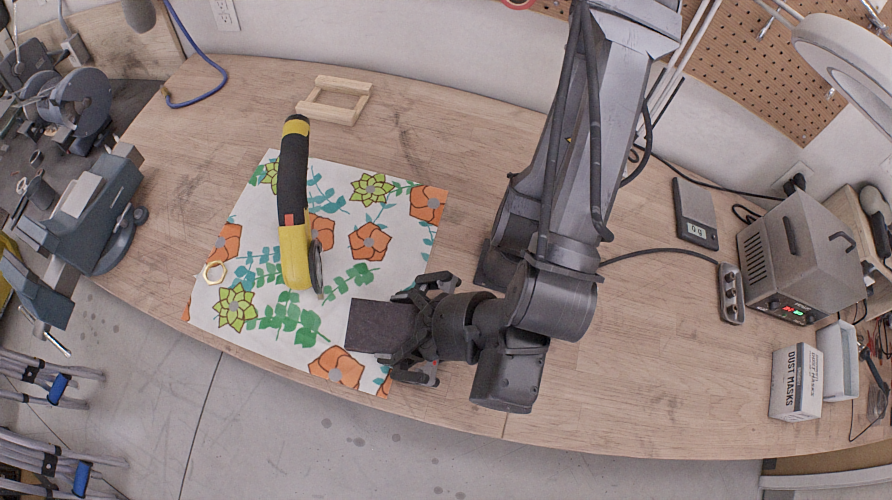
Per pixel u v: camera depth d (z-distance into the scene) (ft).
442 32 1.959
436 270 1.754
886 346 1.834
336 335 1.569
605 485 3.852
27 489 1.442
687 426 1.501
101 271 1.500
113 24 1.980
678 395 1.574
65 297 1.261
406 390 1.503
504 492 3.780
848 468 2.056
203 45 2.312
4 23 1.480
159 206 1.746
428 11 1.843
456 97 2.286
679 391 1.584
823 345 1.679
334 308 1.621
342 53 2.255
